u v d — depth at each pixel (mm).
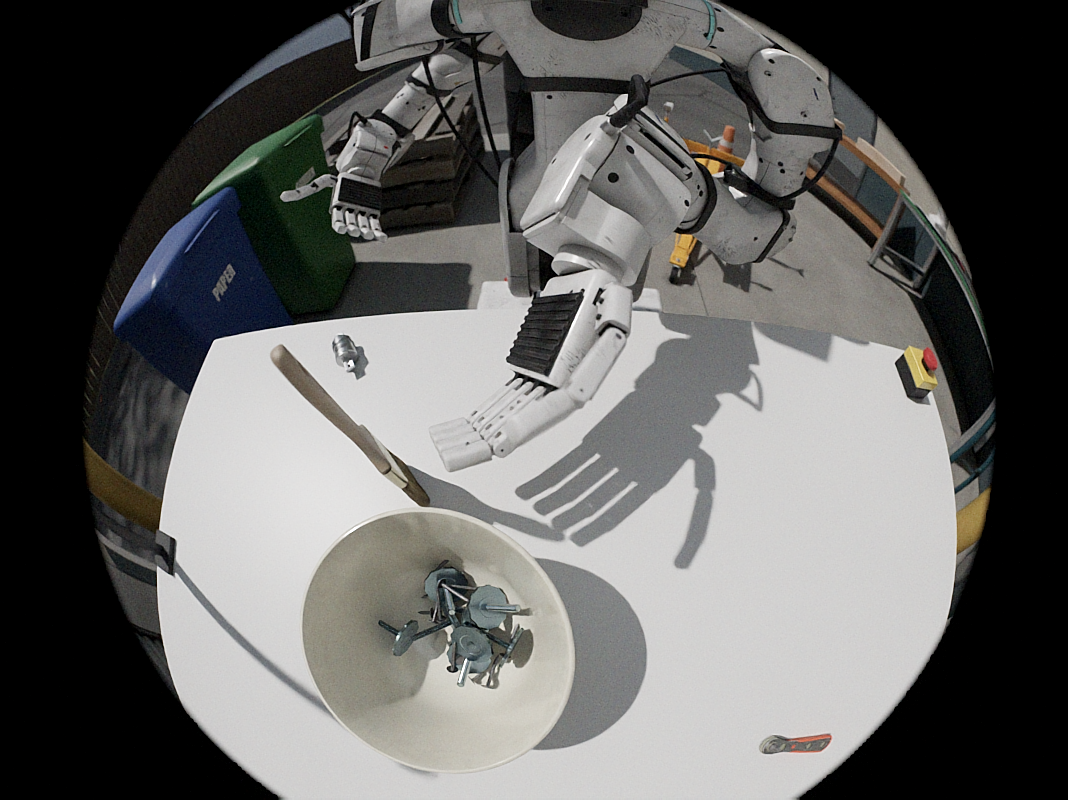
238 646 268
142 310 478
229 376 435
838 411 378
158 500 813
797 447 360
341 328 455
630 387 399
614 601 305
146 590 529
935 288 1397
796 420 375
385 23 173
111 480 515
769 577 302
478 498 351
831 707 215
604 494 349
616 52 215
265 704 238
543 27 191
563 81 258
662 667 274
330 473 365
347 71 4844
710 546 321
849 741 167
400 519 237
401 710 213
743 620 286
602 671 276
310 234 1177
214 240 654
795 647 264
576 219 216
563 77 254
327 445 380
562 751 240
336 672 200
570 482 355
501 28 192
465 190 1892
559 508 345
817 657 253
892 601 259
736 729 232
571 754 238
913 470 331
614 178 217
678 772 216
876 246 1547
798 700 233
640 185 222
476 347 429
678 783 209
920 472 328
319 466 369
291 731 227
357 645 236
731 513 334
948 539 268
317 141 987
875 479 334
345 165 432
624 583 312
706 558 316
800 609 282
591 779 223
